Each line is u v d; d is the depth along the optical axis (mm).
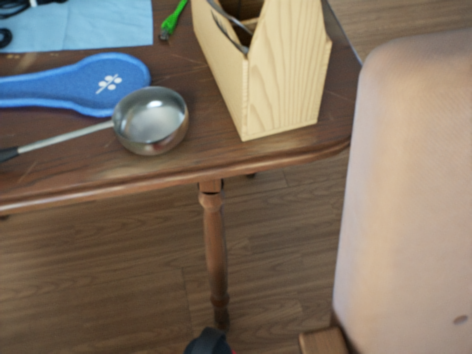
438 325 573
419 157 394
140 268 1263
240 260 1277
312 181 1432
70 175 510
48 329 1167
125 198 1394
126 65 605
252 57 446
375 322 545
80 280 1243
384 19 1904
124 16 672
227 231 1330
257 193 1406
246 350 1138
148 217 1356
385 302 520
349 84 594
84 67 602
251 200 1391
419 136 382
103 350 1137
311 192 1408
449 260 493
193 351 416
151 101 551
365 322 548
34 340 1151
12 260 1276
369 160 425
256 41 433
